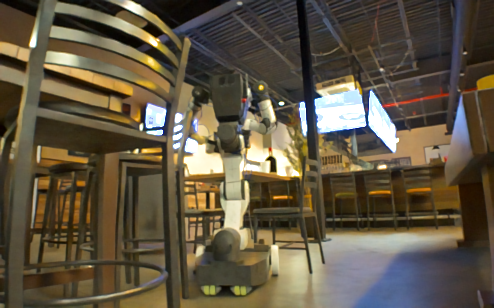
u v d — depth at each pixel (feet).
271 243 12.412
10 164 10.485
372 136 39.792
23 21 17.720
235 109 6.426
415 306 4.039
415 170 16.811
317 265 7.566
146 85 2.659
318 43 26.649
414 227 16.414
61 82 3.686
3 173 2.653
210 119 32.766
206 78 33.206
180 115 27.887
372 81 30.988
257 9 21.969
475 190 8.162
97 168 3.523
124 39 23.431
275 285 5.783
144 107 25.399
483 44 26.126
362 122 24.061
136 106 24.710
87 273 3.642
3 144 2.680
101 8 20.898
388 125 32.536
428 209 16.078
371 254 8.729
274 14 22.403
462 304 3.843
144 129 6.497
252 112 40.714
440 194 15.850
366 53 28.752
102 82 4.059
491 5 20.394
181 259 5.089
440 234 12.221
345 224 19.011
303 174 7.147
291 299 4.846
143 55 2.620
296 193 20.843
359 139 40.707
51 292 5.116
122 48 2.443
